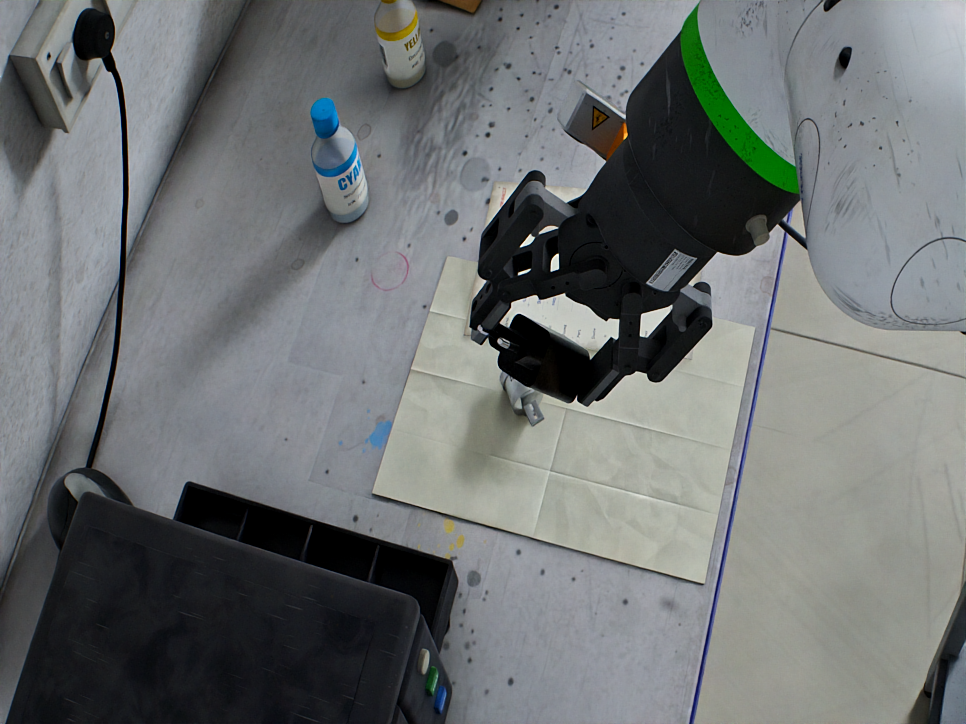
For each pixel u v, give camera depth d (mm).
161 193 1176
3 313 950
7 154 915
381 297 1123
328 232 1153
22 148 935
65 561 841
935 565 1852
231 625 823
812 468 1916
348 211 1142
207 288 1128
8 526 1004
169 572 838
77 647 813
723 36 596
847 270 486
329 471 1051
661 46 1246
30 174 954
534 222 688
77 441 1062
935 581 1842
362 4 1277
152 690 802
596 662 985
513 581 1012
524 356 741
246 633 821
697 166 624
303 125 1208
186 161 1193
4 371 965
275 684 806
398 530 1029
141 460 1054
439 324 1109
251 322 1112
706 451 1059
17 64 896
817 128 500
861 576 1845
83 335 1089
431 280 1130
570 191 1169
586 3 1272
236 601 830
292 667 812
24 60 890
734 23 591
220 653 814
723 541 1027
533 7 1270
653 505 1039
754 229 642
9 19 878
